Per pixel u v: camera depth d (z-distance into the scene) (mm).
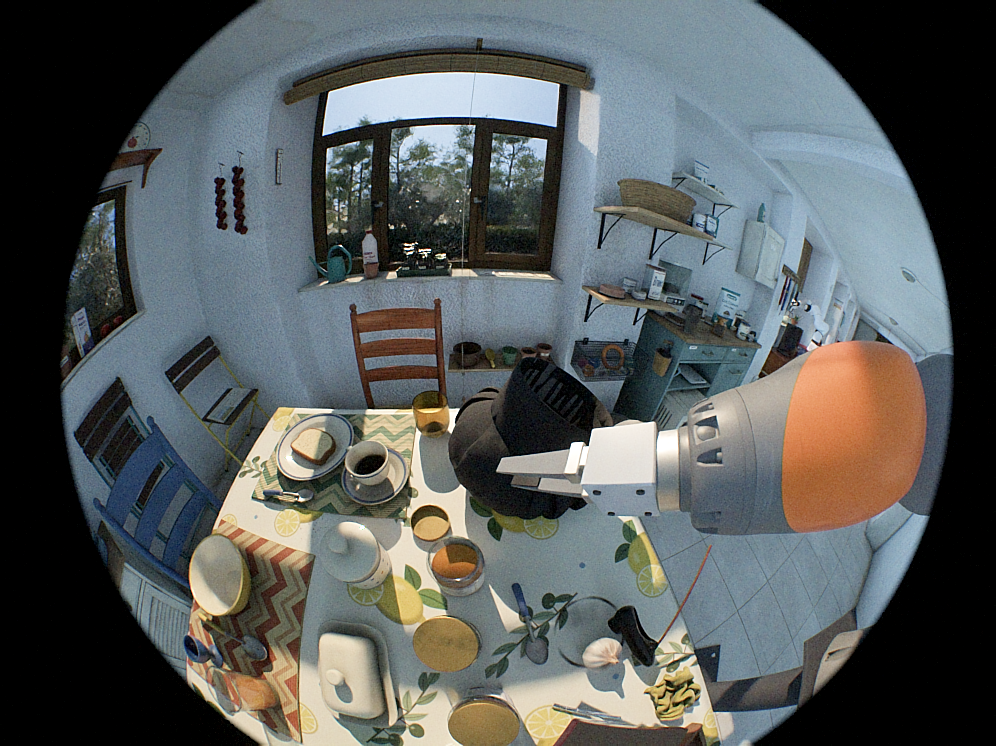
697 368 1479
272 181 636
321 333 1284
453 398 1688
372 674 123
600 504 168
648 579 282
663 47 314
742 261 1324
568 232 1215
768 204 1075
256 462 378
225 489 810
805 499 55
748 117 484
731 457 95
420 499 406
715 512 98
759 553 718
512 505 323
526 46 479
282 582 201
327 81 410
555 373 486
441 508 384
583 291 1161
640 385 1517
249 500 298
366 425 537
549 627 233
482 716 79
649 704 90
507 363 1425
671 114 644
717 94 464
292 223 913
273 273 854
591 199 927
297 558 248
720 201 1016
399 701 107
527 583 294
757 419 92
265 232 720
